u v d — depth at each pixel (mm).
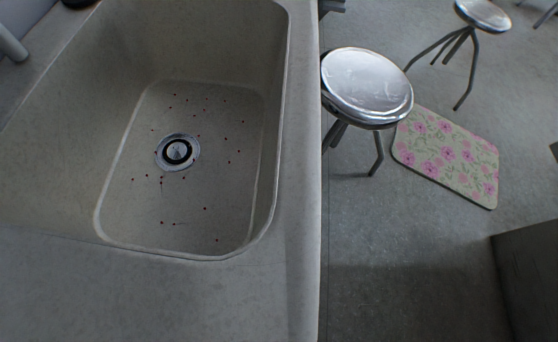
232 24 411
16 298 160
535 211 1079
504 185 1133
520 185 1143
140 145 439
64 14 315
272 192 225
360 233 966
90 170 362
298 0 368
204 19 404
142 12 392
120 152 429
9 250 174
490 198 1070
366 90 631
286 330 171
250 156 448
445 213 1035
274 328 171
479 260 946
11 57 256
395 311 838
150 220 380
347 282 878
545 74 1651
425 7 1886
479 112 1358
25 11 285
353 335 794
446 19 1837
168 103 486
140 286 175
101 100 373
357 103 606
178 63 485
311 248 197
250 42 439
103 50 361
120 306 167
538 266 774
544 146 1292
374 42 1546
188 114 478
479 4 1007
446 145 1187
